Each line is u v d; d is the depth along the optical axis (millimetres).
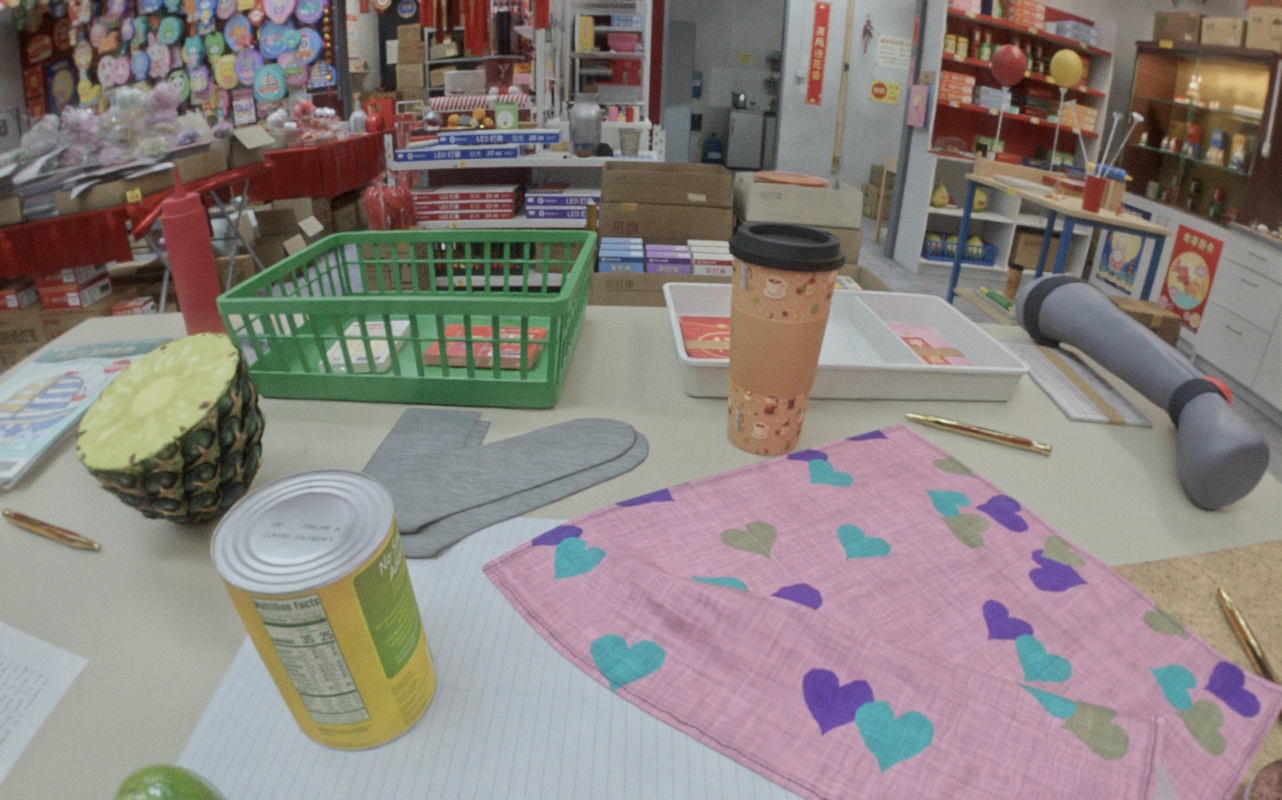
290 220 3412
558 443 460
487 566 345
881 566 355
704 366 520
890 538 378
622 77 4260
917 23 3456
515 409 512
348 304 452
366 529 219
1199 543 364
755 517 396
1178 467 424
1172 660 270
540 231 656
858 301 698
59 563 300
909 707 257
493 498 398
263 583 188
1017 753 228
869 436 491
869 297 715
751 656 284
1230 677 251
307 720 224
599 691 276
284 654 200
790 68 5230
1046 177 2376
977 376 539
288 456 433
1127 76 3508
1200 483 387
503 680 278
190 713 234
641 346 637
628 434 475
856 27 5033
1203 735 223
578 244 2993
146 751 209
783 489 424
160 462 279
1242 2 2362
